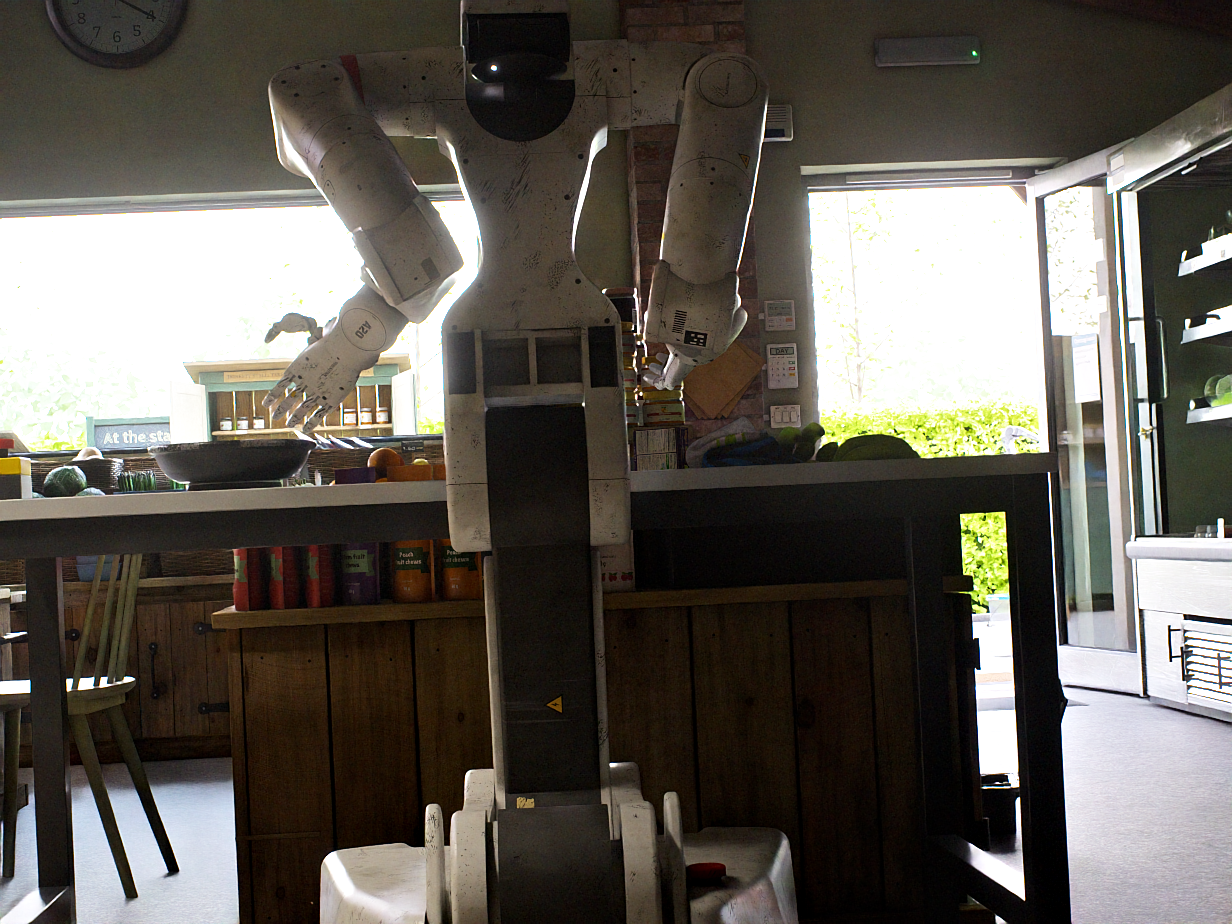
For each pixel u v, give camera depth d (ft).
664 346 26.805
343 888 7.485
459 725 11.988
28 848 17.735
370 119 7.675
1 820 19.602
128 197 27.620
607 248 27.914
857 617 12.164
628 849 6.790
